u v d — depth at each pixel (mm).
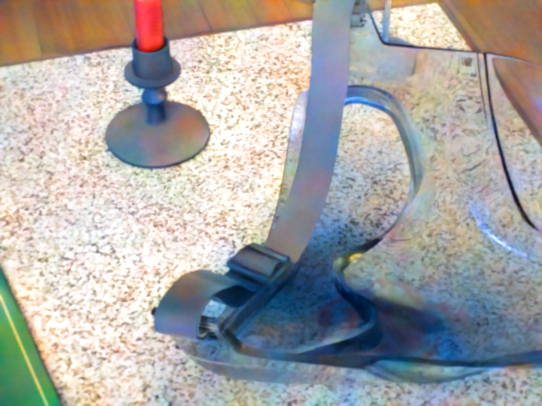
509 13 2433
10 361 701
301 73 974
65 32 2337
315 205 738
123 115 911
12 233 805
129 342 724
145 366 708
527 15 2428
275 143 896
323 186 741
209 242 803
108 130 898
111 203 834
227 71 975
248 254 688
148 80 845
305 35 1023
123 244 799
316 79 742
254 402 687
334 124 743
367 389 697
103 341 724
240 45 1008
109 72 971
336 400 690
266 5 2435
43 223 814
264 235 810
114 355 715
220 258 790
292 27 1034
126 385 695
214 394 692
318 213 736
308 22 1041
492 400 691
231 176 862
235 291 664
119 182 853
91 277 771
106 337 727
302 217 737
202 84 959
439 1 1080
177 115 904
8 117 916
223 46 1006
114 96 942
